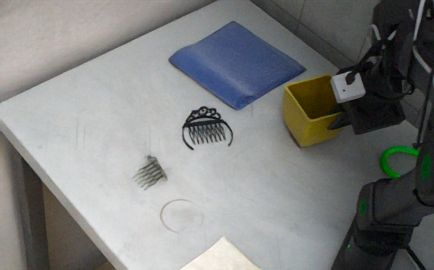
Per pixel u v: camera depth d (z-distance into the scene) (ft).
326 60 4.552
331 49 4.641
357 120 3.615
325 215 3.866
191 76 4.477
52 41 4.430
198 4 4.963
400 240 3.437
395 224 3.223
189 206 3.929
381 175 4.010
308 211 3.885
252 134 4.215
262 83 4.416
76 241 6.180
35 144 4.225
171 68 4.556
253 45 4.615
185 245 3.784
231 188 3.991
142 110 4.354
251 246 3.767
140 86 4.473
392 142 4.145
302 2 4.667
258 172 4.050
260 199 3.941
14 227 5.533
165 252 3.763
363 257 3.486
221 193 3.974
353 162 4.070
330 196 3.938
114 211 3.926
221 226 3.847
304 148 4.141
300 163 4.078
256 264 3.703
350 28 4.428
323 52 4.713
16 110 4.388
